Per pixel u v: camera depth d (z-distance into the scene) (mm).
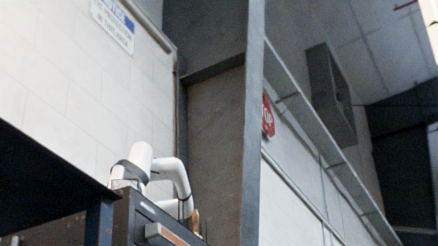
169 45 3258
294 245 4393
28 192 1081
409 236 9215
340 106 7308
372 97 10423
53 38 2286
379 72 9844
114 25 2744
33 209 1146
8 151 951
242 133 2753
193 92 3184
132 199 1443
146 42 3009
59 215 1173
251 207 2688
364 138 9716
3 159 973
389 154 9954
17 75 2039
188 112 3144
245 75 2889
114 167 1844
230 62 3043
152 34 3077
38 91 2121
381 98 10485
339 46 9191
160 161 2000
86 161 2279
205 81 3166
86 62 2455
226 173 2836
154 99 2930
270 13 6098
